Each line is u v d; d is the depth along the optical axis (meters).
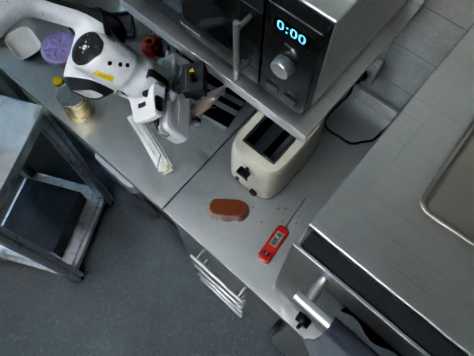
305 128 0.976
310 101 0.945
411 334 0.722
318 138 1.334
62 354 2.053
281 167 1.220
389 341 0.786
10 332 2.094
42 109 1.474
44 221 2.033
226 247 1.326
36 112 1.467
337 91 1.010
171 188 1.400
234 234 1.340
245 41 0.909
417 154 0.829
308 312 0.761
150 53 1.543
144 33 1.634
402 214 0.786
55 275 2.186
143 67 0.958
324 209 0.791
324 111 0.991
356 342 0.738
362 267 0.752
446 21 1.086
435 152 0.830
